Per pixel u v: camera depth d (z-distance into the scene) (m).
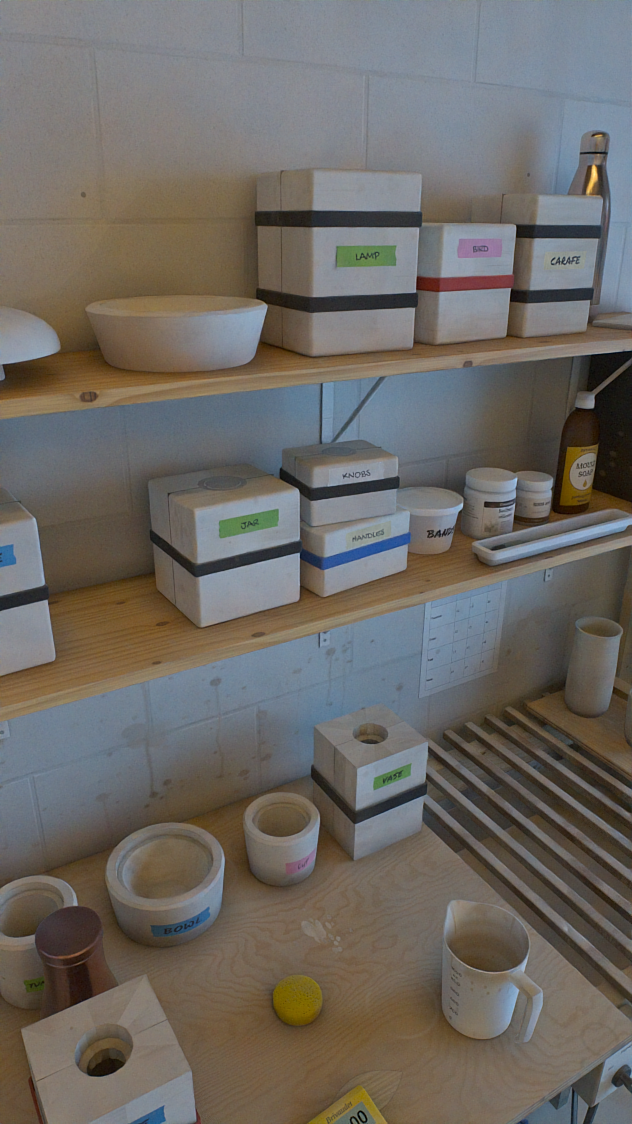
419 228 1.082
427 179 1.240
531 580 1.709
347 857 1.364
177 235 1.075
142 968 1.157
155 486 1.087
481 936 1.113
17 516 0.910
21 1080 0.999
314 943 1.200
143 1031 0.858
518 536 1.314
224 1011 1.094
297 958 1.175
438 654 1.637
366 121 1.155
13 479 1.077
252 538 1.057
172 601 1.124
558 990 1.125
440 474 1.470
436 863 1.352
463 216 1.299
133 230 1.043
